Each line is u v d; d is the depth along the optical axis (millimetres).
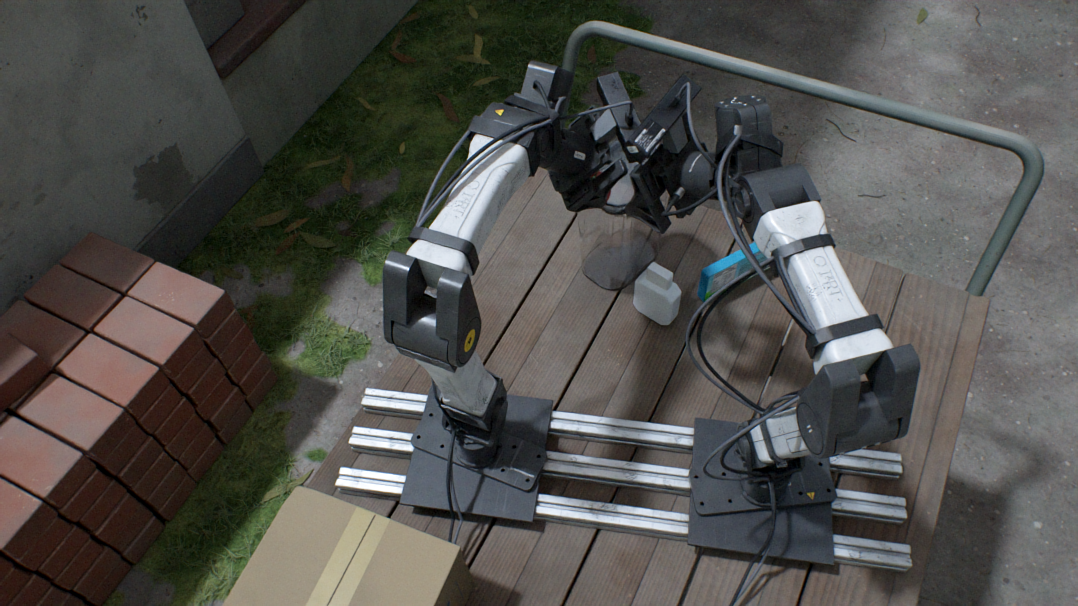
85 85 1975
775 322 1384
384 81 2888
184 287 1898
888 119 2686
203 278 2429
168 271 1927
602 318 1405
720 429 1238
